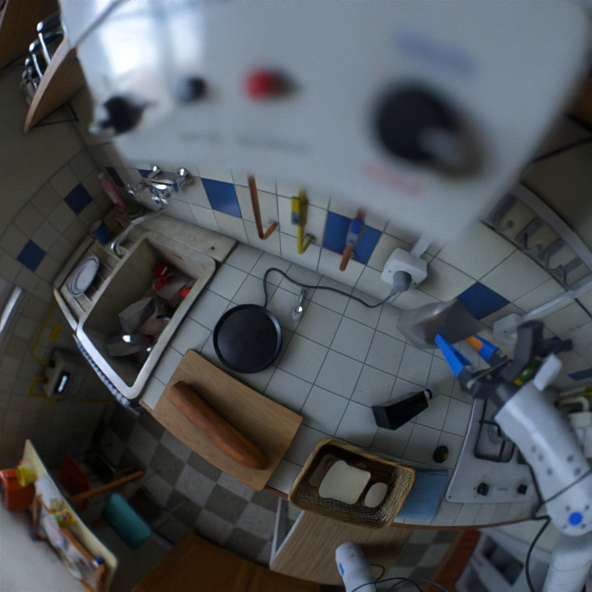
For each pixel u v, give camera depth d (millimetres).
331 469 339
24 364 418
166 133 108
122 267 595
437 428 407
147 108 89
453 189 73
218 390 432
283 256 610
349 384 468
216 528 755
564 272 180
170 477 897
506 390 164
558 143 82
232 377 449
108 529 414
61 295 533
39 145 261
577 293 170
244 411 414
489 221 232
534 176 136
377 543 361
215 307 546
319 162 96
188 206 590
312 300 565
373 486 318
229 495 893
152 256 722
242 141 100
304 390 460
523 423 120
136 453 934
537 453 88
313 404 445
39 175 326
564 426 77
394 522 292
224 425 366
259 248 631
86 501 401
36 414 453
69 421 698
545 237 179
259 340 495
